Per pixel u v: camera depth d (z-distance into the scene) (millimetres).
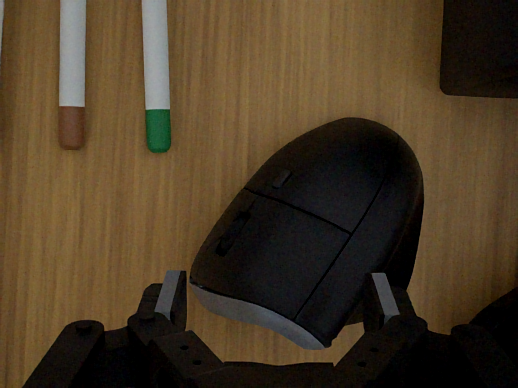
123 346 235
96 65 352
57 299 355
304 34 357
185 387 200
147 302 264
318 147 332
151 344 221
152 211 356
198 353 212
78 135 344
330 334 306
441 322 367
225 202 358
